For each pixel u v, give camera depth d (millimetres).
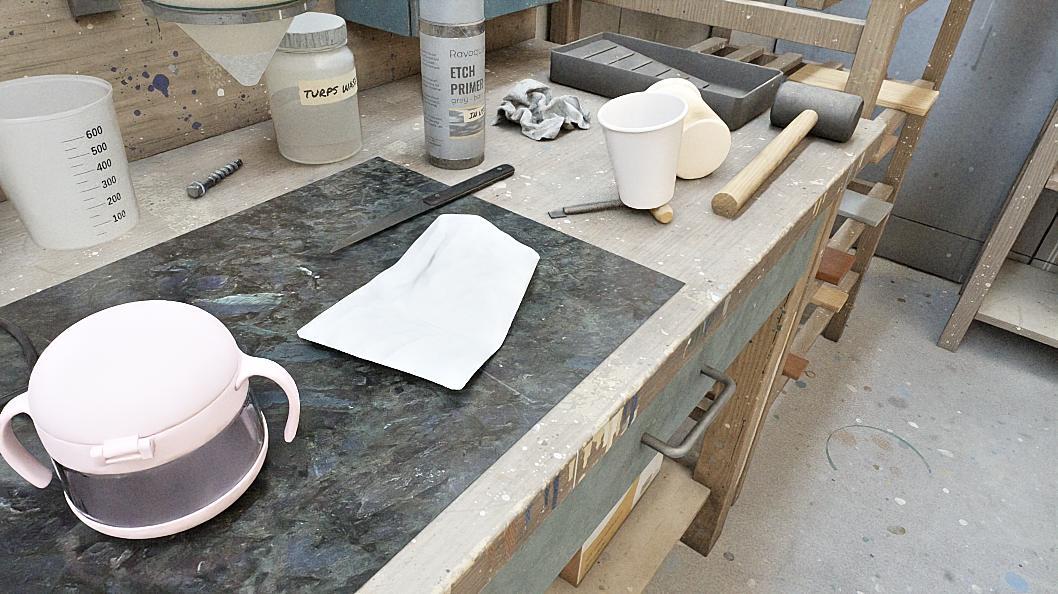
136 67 673
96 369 297
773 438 1632
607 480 558
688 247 604
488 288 500
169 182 671
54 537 343
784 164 762
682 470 1298
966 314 1861
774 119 840
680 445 584
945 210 2144
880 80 933
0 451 326
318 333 463
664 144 581
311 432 407
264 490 371
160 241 580
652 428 608
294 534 349
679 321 513
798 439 1632
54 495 364
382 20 785
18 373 439
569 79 947
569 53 977
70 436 292
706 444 1218
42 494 364
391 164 722
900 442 1635
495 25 1073
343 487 375
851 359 1888
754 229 636
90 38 632
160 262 552
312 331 465
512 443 406
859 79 935
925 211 2182
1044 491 1528
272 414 418
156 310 331
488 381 449
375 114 843
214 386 317
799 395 1759
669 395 611
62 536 343
